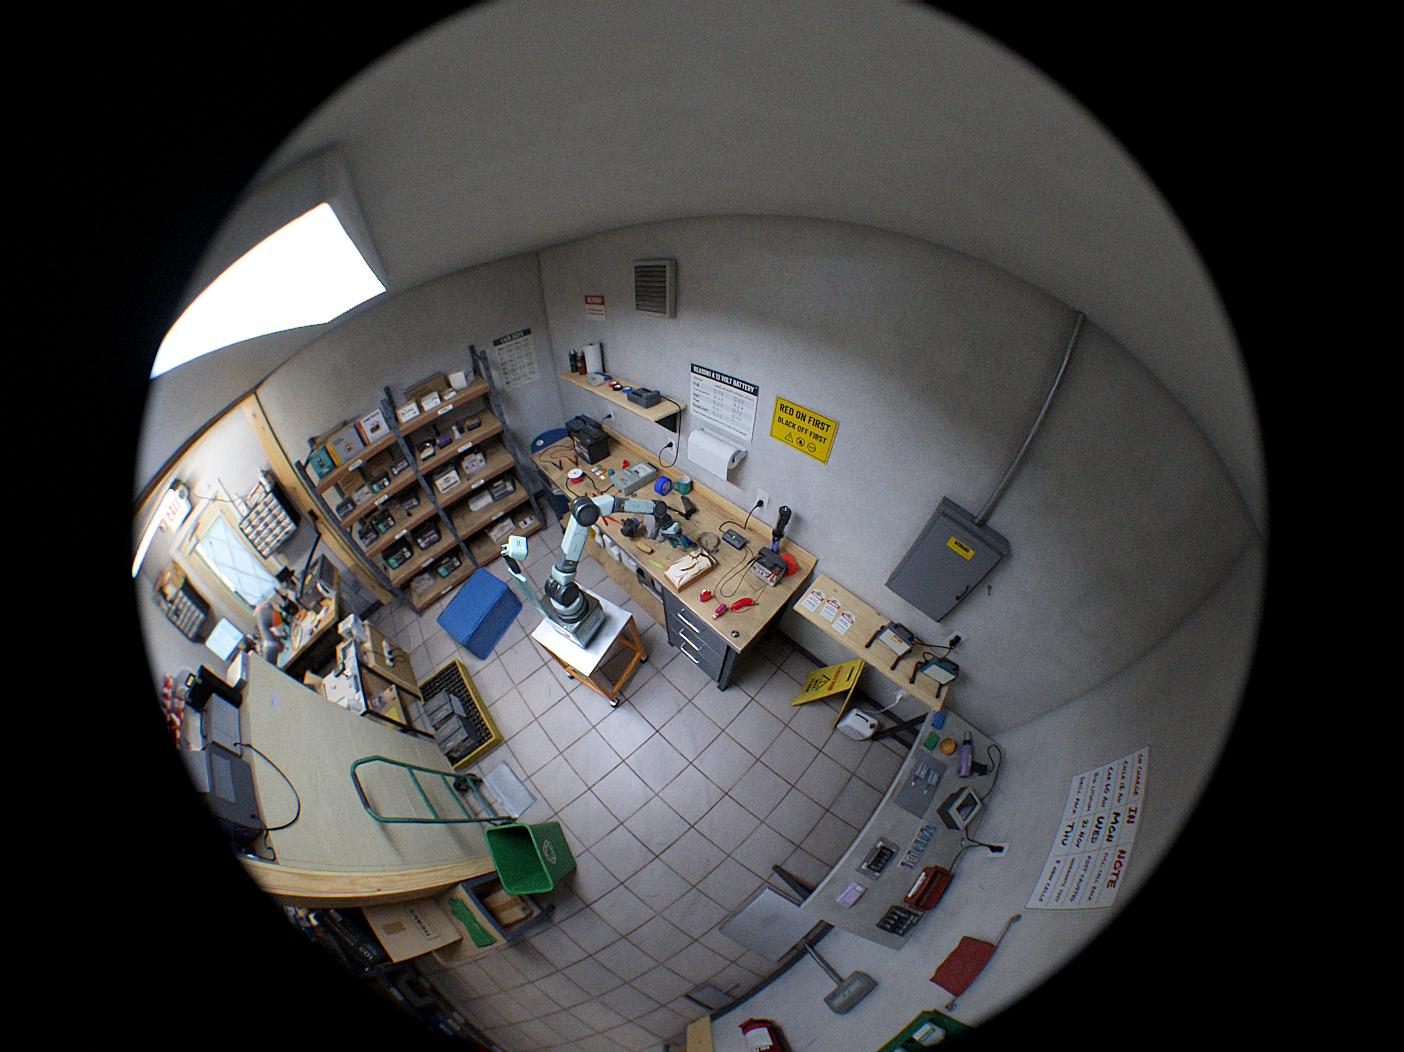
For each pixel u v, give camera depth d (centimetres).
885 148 15.2
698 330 135.0
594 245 141.3
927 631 128.5
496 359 213.4
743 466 165.6
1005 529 81.4
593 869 112.7
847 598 152.6
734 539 172.1
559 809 138.2
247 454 60.8
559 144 18.7
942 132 7.5
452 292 151.1
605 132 18.0
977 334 60.3
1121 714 33.2
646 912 94.6
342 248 11.5
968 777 91.1
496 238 75.6
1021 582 82.2
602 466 220.9
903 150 14.1
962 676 121.0
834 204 48.4
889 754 164.0
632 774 160.9
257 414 59.9
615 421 234.2
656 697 198.3
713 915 94.9
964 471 85.8
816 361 106.1
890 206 36.9
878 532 126.2
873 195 33.8
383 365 139.6
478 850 92.7
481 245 79.4
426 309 143.4
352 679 102.2
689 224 100.4
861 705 191.8
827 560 157.1
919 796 91.0
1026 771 69.7
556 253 167.2
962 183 15.0
